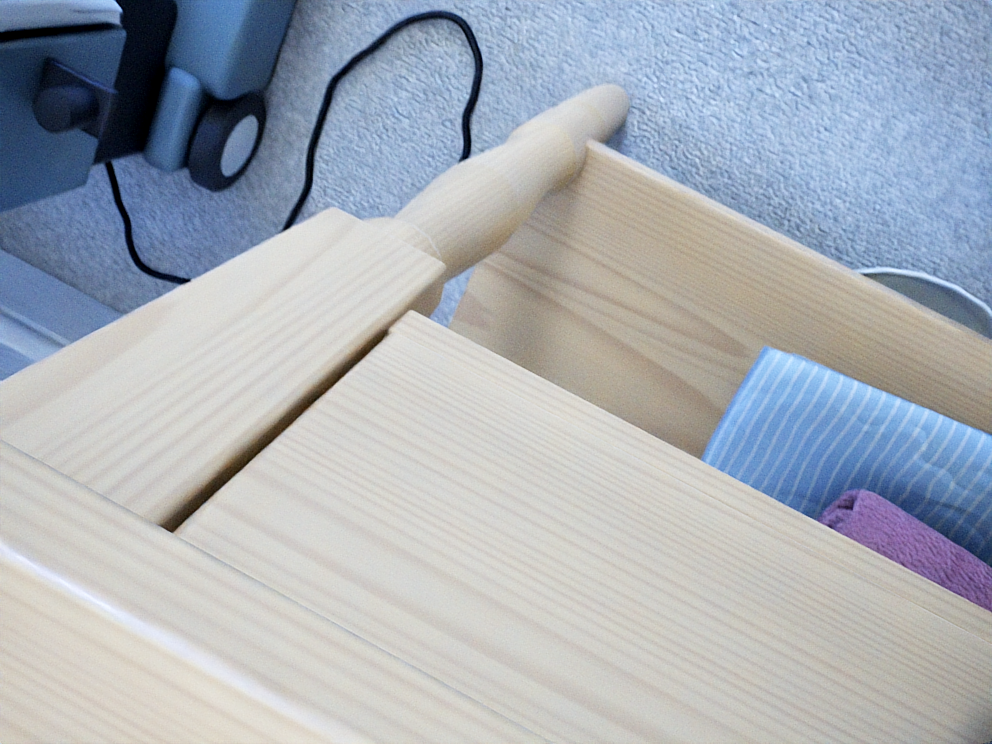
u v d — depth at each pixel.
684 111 0.887
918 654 0.286
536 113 0.919
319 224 0.362
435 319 1.008
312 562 0.218
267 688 0.156
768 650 0.258
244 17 0.859
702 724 0.224
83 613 0.156
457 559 0.238
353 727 0.156
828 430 0.668
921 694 0.269
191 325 0.273
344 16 0.932
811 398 0.662
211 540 0.211
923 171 0.856
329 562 0.220
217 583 0.169
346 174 0.981
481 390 0.312
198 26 0.867
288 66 0.960
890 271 0.805
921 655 0.286
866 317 0.668
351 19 0.931
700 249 0.680
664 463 0.325
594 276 0.704
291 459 0.245
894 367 0.674
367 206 0.986
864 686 0.262
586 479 0.293
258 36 0.886
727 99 0.875
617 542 0.272
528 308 0.723
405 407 0.286
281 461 0.243
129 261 1.071
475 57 0.909
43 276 1.091
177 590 0.165
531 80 0.910
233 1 0.854
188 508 0.222
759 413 0.675
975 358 0.660
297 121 0.976
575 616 0.238
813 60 0.849
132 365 0.247
